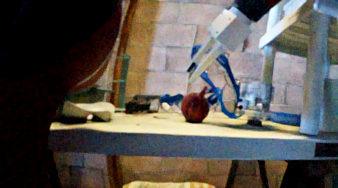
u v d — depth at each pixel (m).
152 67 1.288
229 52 1.522
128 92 1.237
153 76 1.307
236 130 0.399
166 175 1.475
